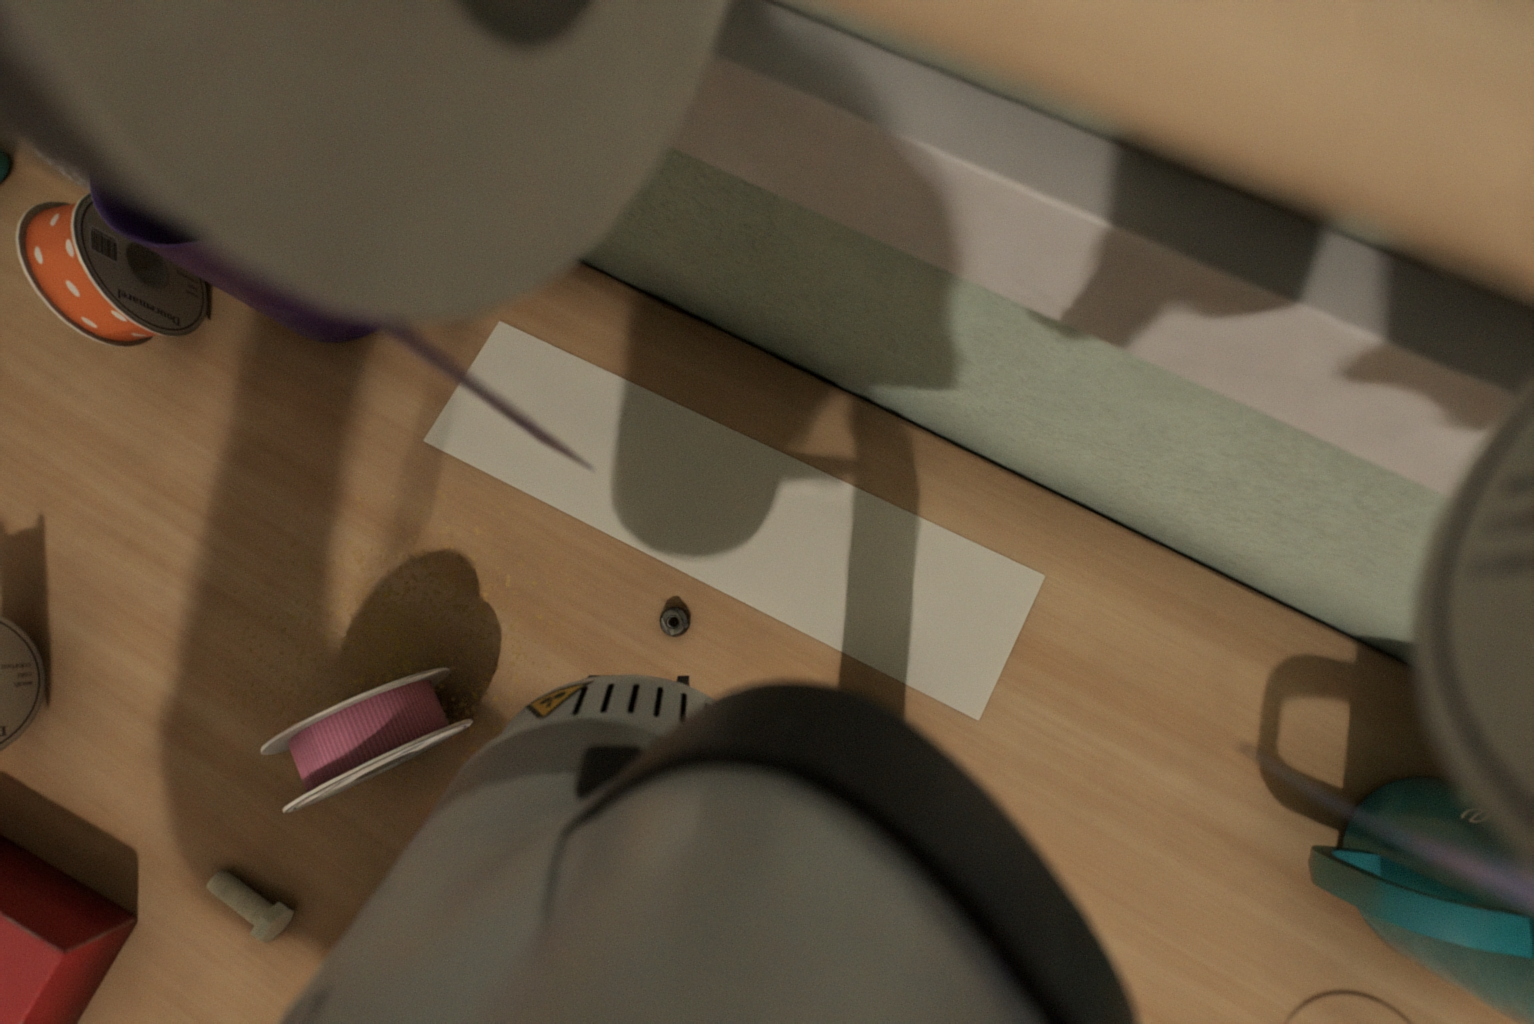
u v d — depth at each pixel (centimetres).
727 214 24.7
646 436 34.9
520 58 6.0
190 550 34.9
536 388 35.7
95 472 36.1
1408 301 12.8
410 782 32.1
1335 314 12.8
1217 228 13.3
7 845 32.1
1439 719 6.1
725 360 35.5
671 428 34.9
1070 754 30.9
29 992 28.0
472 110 5.8
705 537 33.7
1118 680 31.4
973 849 7.9
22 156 40.3
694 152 18.4
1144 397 22.0
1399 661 31.1
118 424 36.6
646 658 32.7
